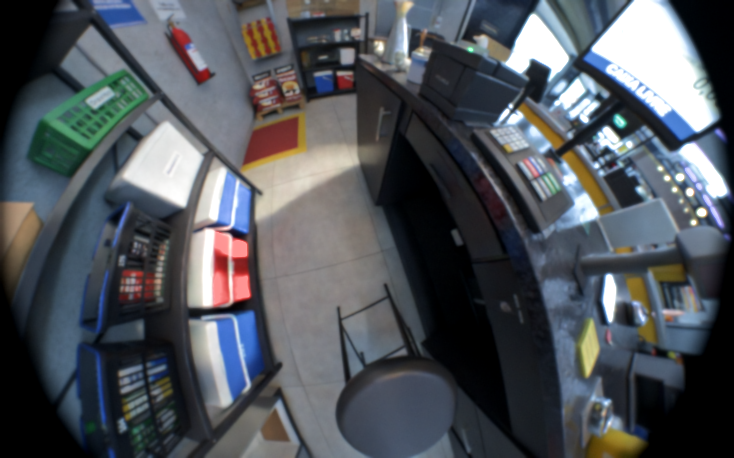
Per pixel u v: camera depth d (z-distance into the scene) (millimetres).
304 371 609
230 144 1134
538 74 189
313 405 492
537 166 142
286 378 569
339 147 1414
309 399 512
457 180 248
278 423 335
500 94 171
